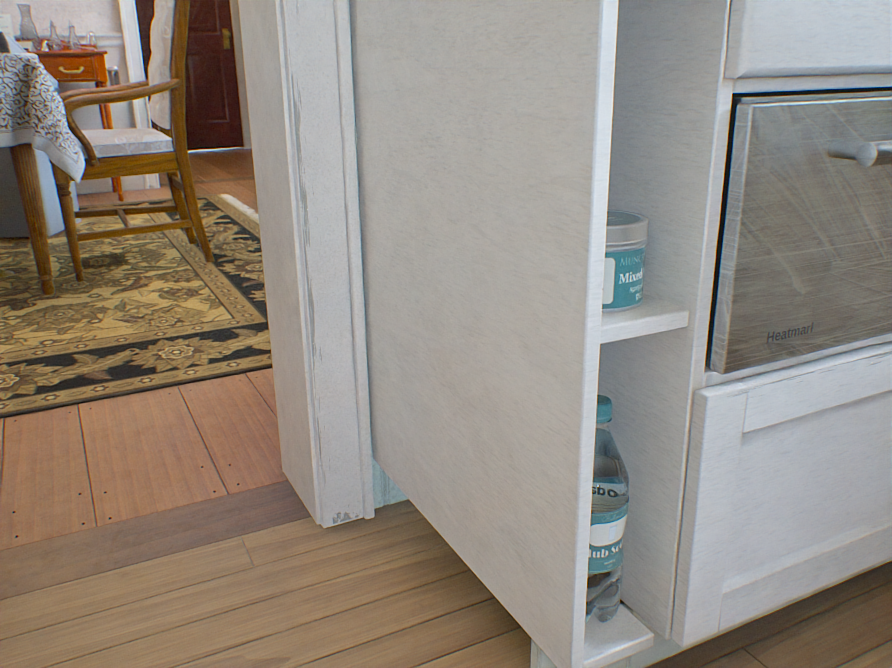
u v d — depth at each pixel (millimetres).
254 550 1258
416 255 1030
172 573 1204
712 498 835
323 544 1271
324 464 1278
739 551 900
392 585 1170
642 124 803
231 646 1052
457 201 902
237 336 2208
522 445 858
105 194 4677
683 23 731
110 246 3312
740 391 806
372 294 1203
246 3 1185
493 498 944
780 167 740
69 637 1073
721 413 802
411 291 1065
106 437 1644
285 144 1121
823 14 707
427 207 976
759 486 881
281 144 1140
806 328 826
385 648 1045
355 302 1208
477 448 961
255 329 2263
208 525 1327
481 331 901
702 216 749
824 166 766
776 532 922
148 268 2950
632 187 832
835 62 731
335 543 1274
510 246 813
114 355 2080
